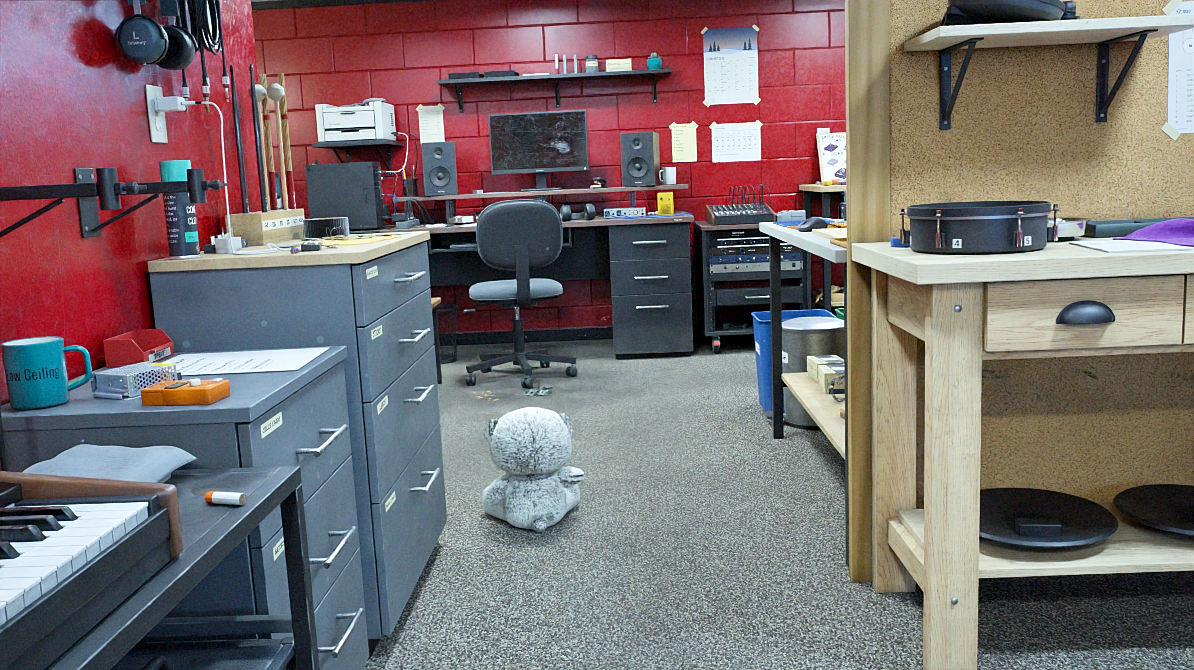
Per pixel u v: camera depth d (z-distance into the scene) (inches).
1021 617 85.10
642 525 111.60
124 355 70.01
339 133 217.09
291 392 62.49
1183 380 90.35
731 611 88.93
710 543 105.30
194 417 55.72
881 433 88.85
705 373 192.70
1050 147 87.46
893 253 77.16
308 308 78.17
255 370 66.21
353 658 74.38
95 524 36.80
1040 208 72.78
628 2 225.92
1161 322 70.11
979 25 76.60
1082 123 87.07
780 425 143.94
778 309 141.35
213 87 93.17
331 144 216.87
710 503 117.87
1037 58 86.32
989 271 69.00
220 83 94.86
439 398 181.48
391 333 87.01
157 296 78.32
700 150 230.62
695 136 230.11
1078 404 90.92
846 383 94.68
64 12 68.29
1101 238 81.97
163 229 81.84
